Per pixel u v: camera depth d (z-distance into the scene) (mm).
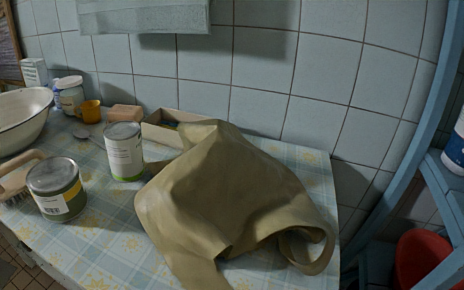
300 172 426
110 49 706
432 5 190
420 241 330
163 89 676
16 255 1115
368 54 337
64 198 367
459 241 125
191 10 434
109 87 788
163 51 615
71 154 578
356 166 449
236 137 544
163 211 318
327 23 364
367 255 432
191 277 281
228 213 357
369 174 432
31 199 446
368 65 346
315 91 445
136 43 647
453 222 152
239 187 377
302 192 365
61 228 379
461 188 168
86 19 588
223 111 605
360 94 382
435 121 248
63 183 366
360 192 464
